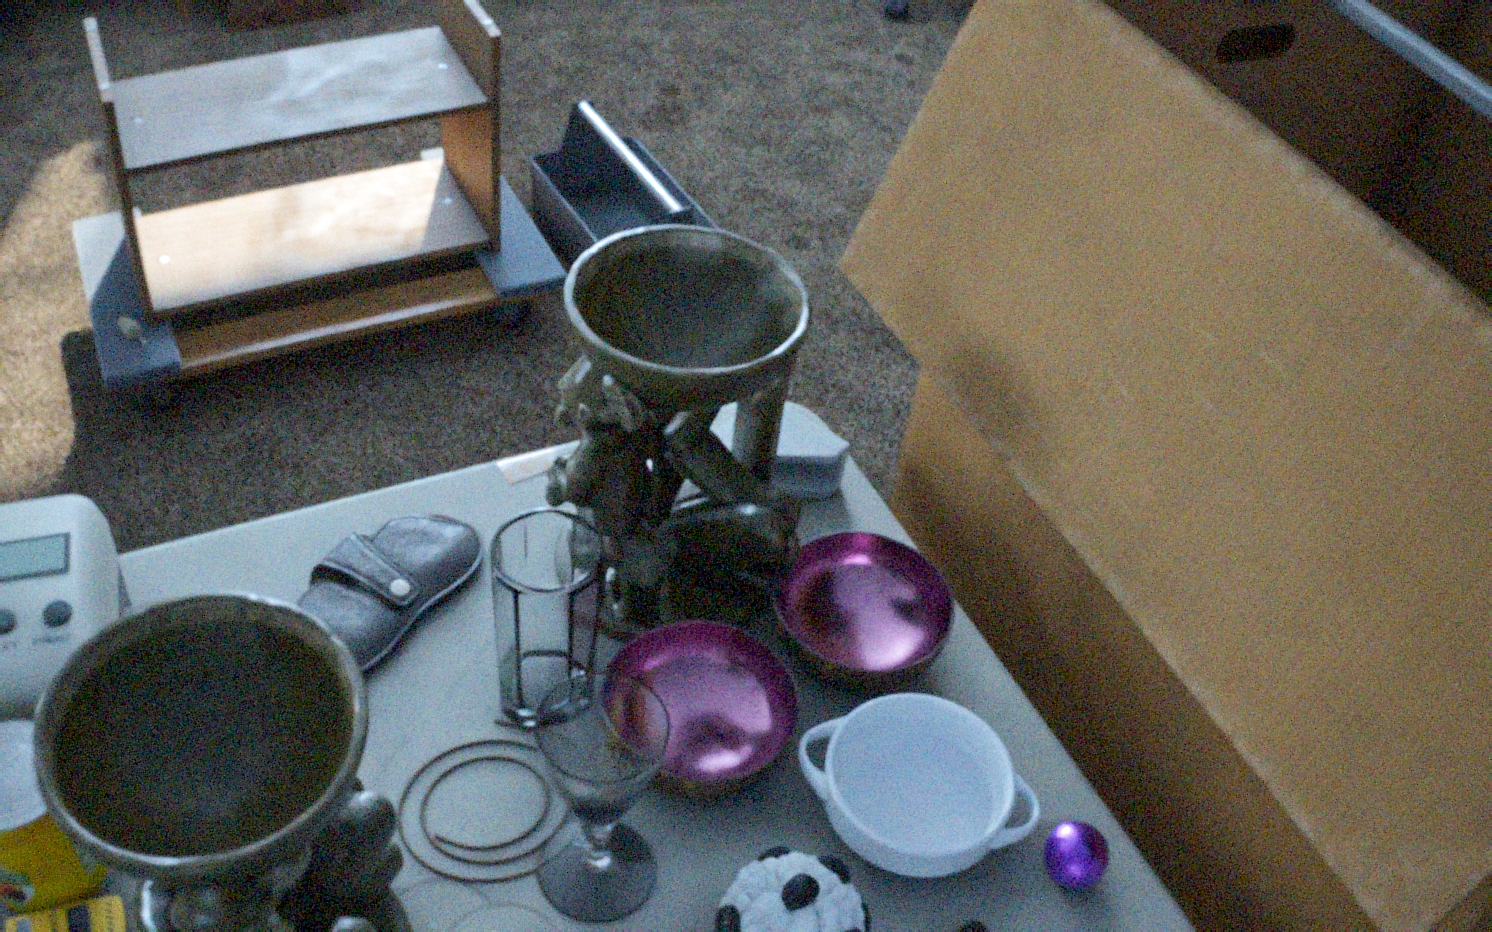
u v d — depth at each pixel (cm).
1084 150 84.1
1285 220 72.7
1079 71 84.5
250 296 215.0
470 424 222.5
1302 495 71.8
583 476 89.8
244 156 271.9
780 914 76.0
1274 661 72.8
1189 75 77.9
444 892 83.3
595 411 88.1
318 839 74.1
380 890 79.3
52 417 212.9
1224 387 75.8
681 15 336.2
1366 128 120.4
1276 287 73.1
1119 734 101.1
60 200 256.4
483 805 88.1
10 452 206.4
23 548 83.9
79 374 221.1
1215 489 76.3
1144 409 80.3
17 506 86.5
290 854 59.1
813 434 110.1
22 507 86.5
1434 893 64.6
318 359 230.1
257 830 63.7
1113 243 82.2
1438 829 64.7
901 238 97.4
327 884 73.7
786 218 275.3
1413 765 66.0
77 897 78.1
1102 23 83.0
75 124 275.5
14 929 75.8
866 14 347.9
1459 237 122.1
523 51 315.2
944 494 116.2
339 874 74.1
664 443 97.0
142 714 65.2
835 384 239.9
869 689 94.5
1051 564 104.2
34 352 223.4
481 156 224.1
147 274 214.4
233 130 199.8
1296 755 71.5
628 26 328.5
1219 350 76.1
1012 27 89.0
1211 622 76.2
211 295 212.2
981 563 113.3
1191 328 77.6
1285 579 72.5
